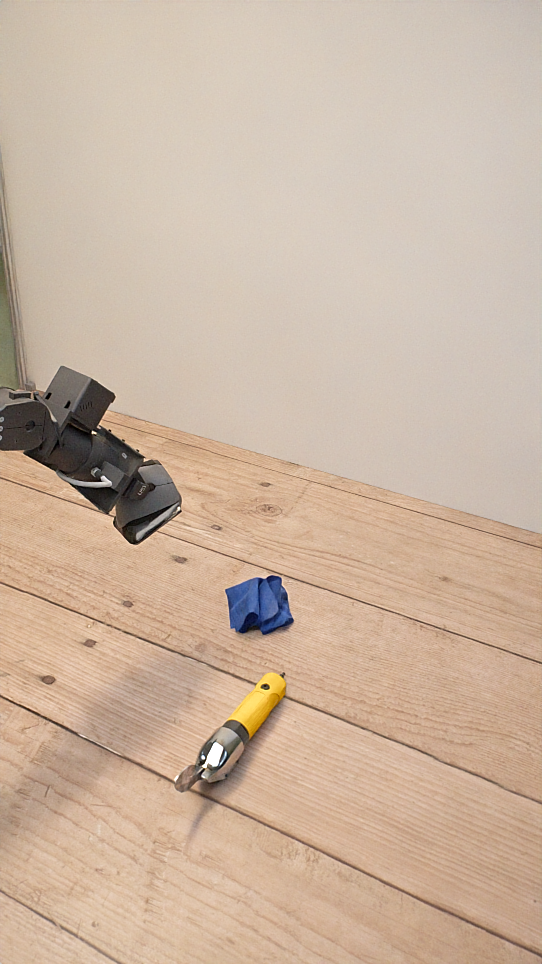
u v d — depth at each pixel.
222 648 1.360
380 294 1.608
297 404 1.805
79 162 1.806
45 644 1.358
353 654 1.356
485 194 1.439
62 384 1.082
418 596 1.486
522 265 1.460
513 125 1.372
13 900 0.986
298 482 1.807
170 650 1.353
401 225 1.531
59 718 1.225
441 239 1.507
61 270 1.958
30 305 2.052
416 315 1.591
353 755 1.181
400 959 0.938
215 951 0.941
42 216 1.917
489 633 1.407
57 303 2.008
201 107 1.618
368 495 1.769
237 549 1.593
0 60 1.790
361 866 1.035
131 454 1.136
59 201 1.875
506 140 1.387
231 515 1.692
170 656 1.341
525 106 1.352
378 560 1.574
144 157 1.725
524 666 1.342
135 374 1.987
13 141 1.865
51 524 1.649
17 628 1.389
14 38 1.751
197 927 0.964
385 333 1.637
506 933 0.967
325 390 1.757
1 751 1.172
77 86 1.728
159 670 1.314
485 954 0.945
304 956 0.938
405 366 1.647
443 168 1.453
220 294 1.779
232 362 1.839
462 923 0.976
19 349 2.106
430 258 1.532
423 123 1.437
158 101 1.656
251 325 1.775
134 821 1.081
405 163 1.480
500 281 1.489
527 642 1.391
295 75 1.506
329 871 1.028
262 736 1.206
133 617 1.419
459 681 1.310
